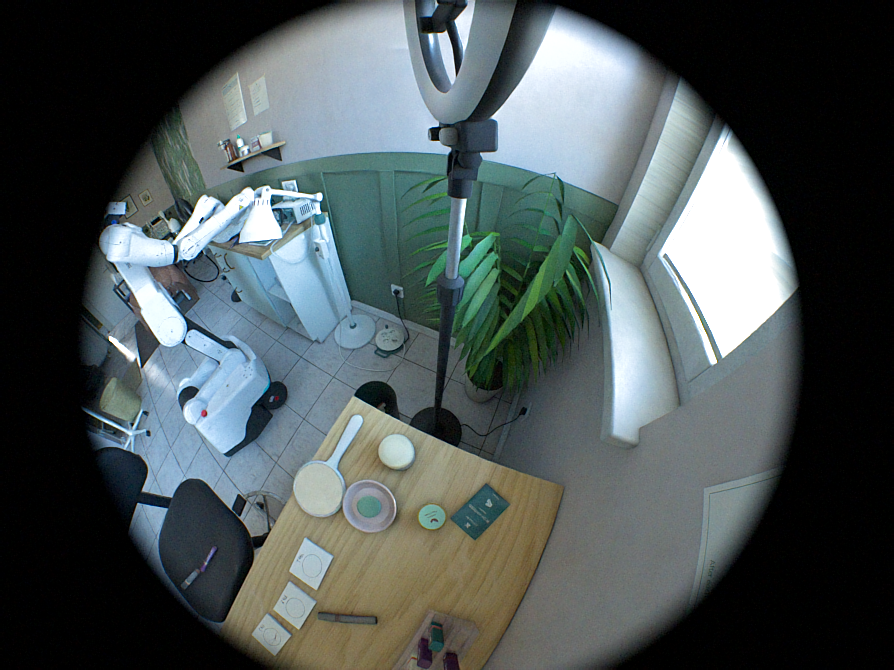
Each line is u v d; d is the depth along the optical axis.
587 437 0.387
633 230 0.470
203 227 0.461
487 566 0.283
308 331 1.310
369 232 1.097
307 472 0.355
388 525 0.307
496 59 0.061
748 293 0.137
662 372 0.303
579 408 0.483
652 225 0.422
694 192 0.236
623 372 0.299
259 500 0.838
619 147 0.374
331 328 1.533
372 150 0.711
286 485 0.925
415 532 0.321
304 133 0.683
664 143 0.238
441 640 0.156
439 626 0.194
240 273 1.122
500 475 0.389
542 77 0.310
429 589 0.254
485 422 1.232
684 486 0.121
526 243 0.696
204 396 0.748
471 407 1.282
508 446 1.011
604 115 0.322
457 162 0.203
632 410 0.260
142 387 1.020
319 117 0.603
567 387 0.617
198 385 0.804
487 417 1.250
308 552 0.265
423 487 0.372
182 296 1.735
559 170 0.537
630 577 0.110
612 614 0.090
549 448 0.552
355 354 1.446
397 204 0.904
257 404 0.993
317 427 1.146
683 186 0.283
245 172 0.969
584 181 0.523
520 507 0.351
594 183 0.510
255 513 0.788
